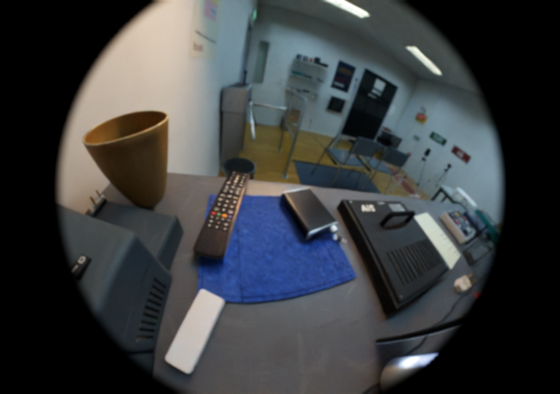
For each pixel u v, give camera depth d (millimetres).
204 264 197
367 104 2228
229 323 149
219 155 1767
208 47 691
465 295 191
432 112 2640
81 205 176
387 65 2728
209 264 199
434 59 1554
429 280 197
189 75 597
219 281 185
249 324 154
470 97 1580
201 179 337
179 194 288
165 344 105
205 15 486
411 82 2960
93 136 140
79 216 80
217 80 1087
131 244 91
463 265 275
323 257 248
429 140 2834
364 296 204
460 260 290
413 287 186
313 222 270
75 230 69
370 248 249
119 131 195
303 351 136
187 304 151
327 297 199
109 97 207
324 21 2133
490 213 1366
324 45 2504
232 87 1257
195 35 493
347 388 96
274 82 2901
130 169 161
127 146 140
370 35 2050
